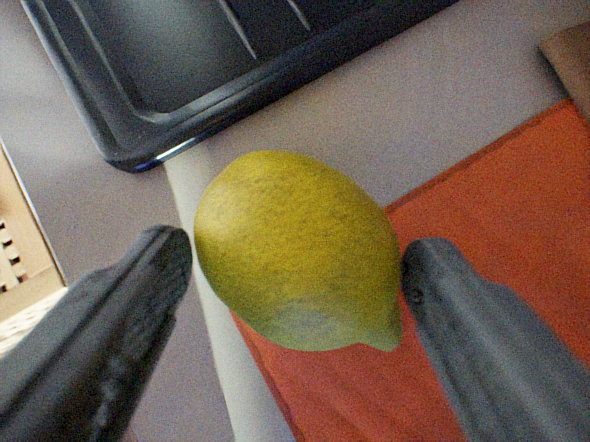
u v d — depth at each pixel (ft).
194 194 0.478
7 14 0.531
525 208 0.474
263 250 0.230
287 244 0.228
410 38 0.528
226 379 0.432
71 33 0.501
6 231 1.783
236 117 0.483
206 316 0.446
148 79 0.504
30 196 0.476
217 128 0.481
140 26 0.521
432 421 0.421
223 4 0.520
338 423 0.420
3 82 0.509
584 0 0.543
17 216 1.794
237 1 0.531
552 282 0.454
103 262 0.459
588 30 0.497
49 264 1.747
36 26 0.499
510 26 0.533
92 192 0.477
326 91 0.510
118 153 0.461
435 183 0.480
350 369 0.432
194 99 0.498
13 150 0.488
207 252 0.267
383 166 0.488
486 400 0.181
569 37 0.481
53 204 0.474
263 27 0.522
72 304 0.174
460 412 0.198
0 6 0.534
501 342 0.171
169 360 0.436
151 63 0.509
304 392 0.427
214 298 0.451
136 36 0.518
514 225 0.469
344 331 0.249
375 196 0.479
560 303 0.449
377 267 0.245
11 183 1.828
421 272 0.279
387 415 0.422
